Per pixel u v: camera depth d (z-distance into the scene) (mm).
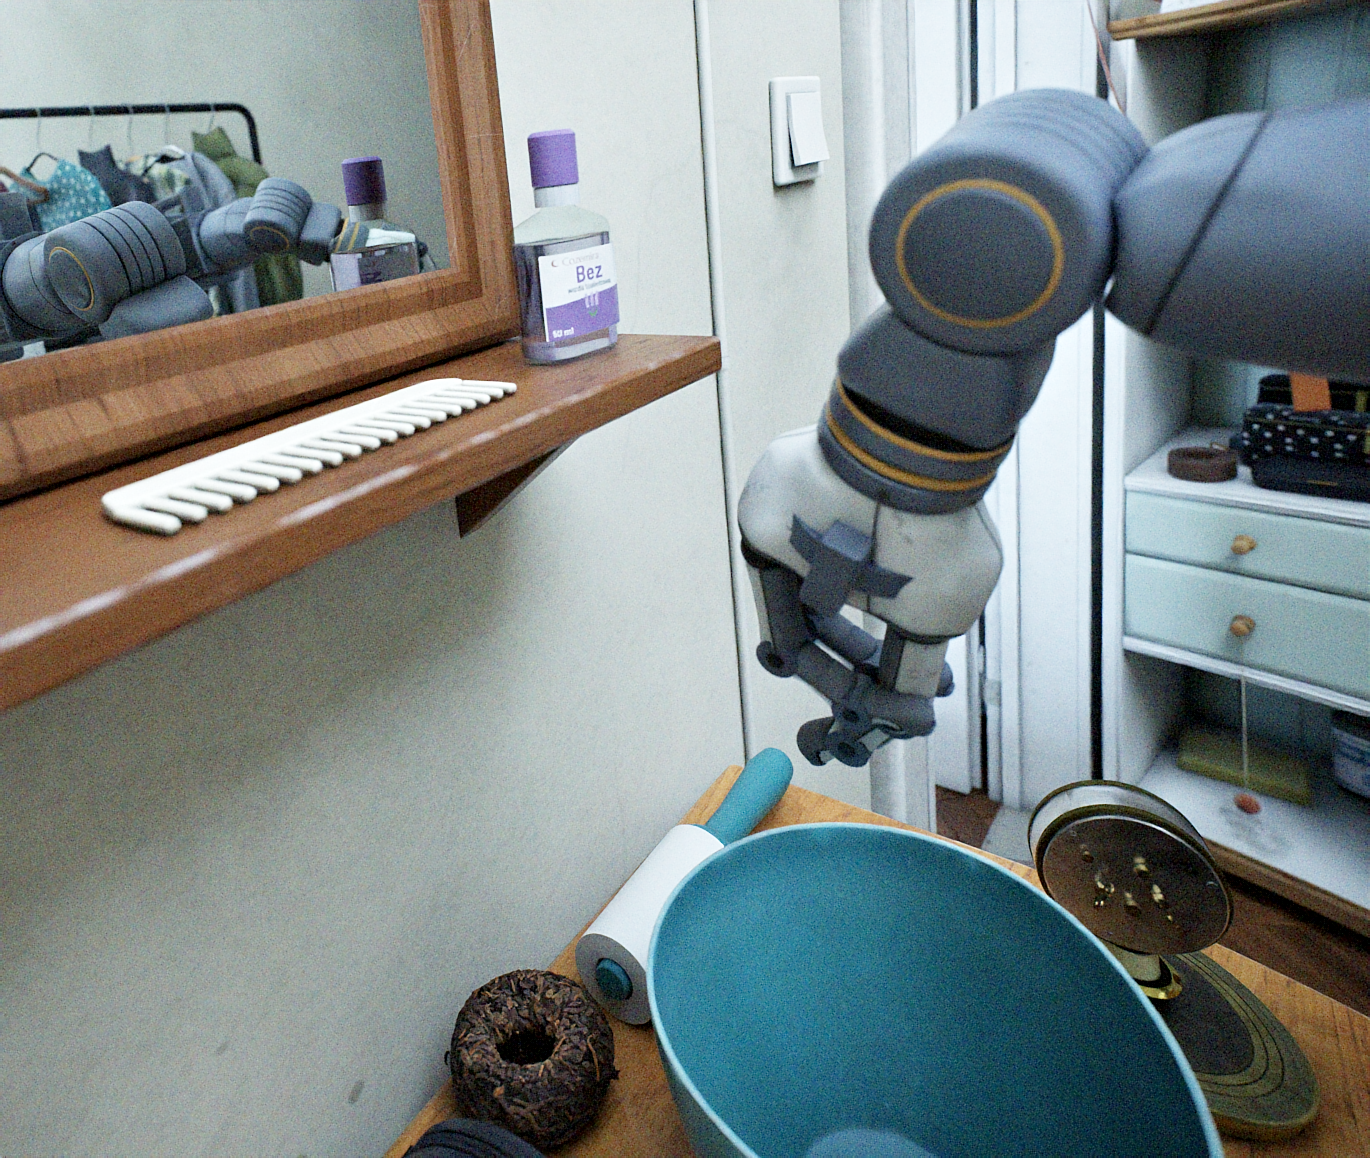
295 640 451
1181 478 1659
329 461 325
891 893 474
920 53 1752
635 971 515
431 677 521
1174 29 1517
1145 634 1731
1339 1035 516
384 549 490
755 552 389
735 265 758
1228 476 1629
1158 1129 382
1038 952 430
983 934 450
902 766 1016
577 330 447
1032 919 430
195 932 420
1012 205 260
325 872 473
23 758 361
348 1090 492
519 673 578
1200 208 239
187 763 412
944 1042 458
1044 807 513
